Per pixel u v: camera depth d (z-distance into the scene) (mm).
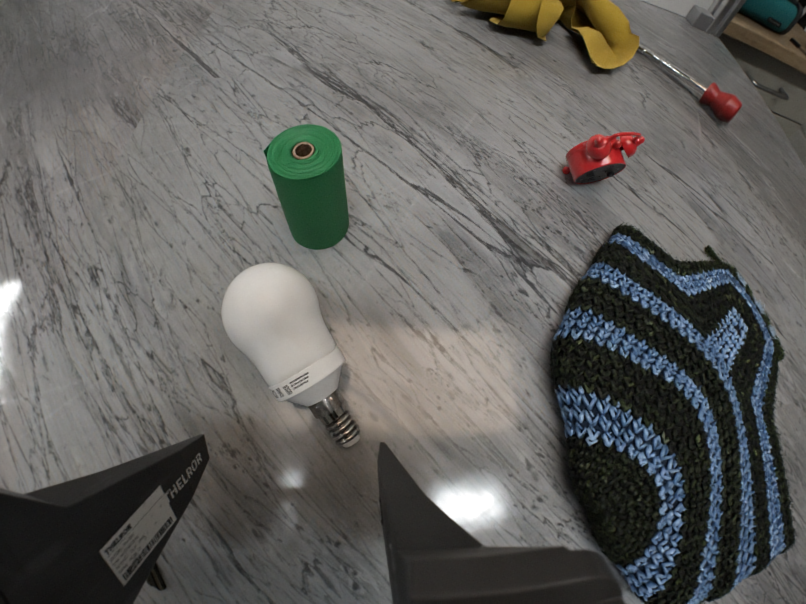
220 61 270
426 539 62
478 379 186
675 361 166
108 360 170
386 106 256
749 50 501
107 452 152
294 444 166
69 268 188
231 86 257
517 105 271
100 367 168
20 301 176
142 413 163
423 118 254
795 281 236
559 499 164
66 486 66
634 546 129
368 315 194
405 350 189
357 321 192
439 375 185
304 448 166
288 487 158
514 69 291
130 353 174
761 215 260
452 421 177
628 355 168
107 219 203
